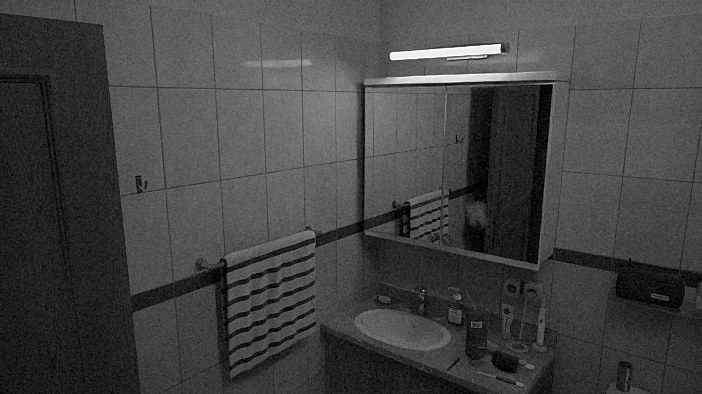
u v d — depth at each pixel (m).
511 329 2.009
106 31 1.250
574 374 1.890
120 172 1.326
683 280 1.534
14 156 0.964
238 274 1.615
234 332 1.632
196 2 1.452
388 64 2.193
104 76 1.068
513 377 1.706
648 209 1.637
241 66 1.605
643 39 1.567
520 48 1.815
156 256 1.446
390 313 2.226
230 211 1.647
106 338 1.151
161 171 1.424
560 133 1.729
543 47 1.763
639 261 1.681
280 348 1.813
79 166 1.053
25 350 1.027
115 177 1.116
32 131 0.982
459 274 2.140
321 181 2.005
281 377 1.964
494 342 1.954
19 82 0.952
